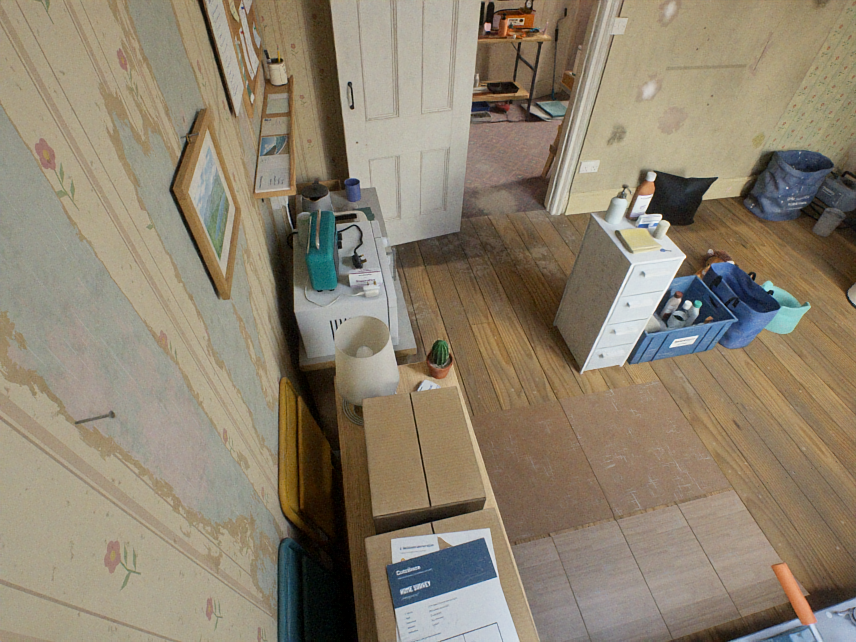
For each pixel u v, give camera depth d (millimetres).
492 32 4103
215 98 1034
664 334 2306
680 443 2152
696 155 3377
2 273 319
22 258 341
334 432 1976
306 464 1300
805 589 1690
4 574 281
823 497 1973
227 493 737
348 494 1241
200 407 675
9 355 315
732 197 3746
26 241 348
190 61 869
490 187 3765
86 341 411
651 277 1941
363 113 2442
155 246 595
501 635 811
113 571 397
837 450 2135
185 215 698
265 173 1416
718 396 2348
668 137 3203
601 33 2571
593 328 2241
